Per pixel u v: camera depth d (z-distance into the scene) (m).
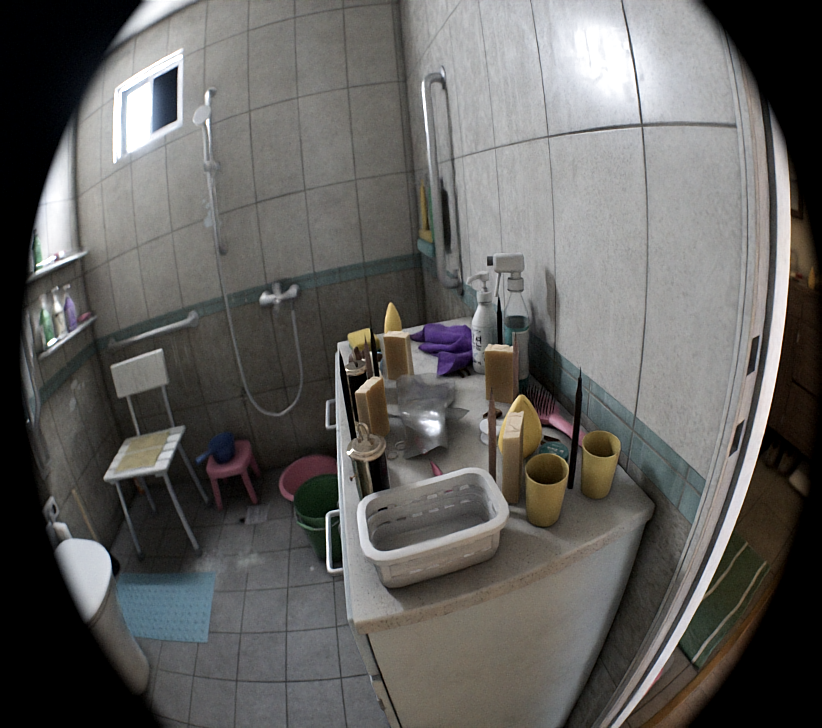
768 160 0.208
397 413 0.756
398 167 1.719
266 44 1.374
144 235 1.478
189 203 1.512
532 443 0.574
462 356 0.879
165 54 1.209
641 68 0.328
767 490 1.158
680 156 0.315
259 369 1.837
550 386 0.754
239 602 1.213
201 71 1.318
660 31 0.270
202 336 1.713
